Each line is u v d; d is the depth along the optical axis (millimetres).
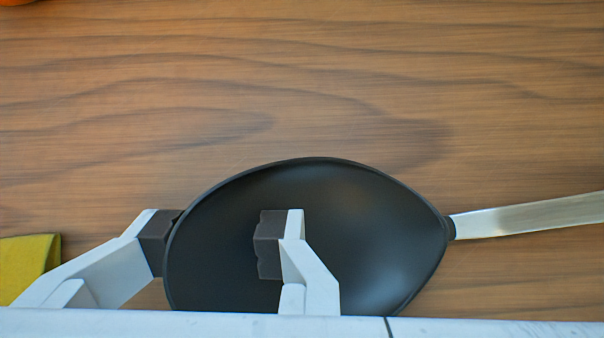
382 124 138
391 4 152
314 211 124
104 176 138
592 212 111
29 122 145
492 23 147
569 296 121
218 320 58
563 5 148
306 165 119
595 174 130
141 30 154
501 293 122
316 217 124
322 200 126
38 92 148
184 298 91
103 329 57
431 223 117
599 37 144
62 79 149
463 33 147
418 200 120
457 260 125
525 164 132
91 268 83
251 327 56
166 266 91
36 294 74
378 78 143
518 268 123
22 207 136
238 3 155
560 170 131
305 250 84
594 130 134
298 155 137
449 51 145
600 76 140
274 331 55
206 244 100
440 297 122
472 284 123
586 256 124
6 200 137
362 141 137
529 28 146
